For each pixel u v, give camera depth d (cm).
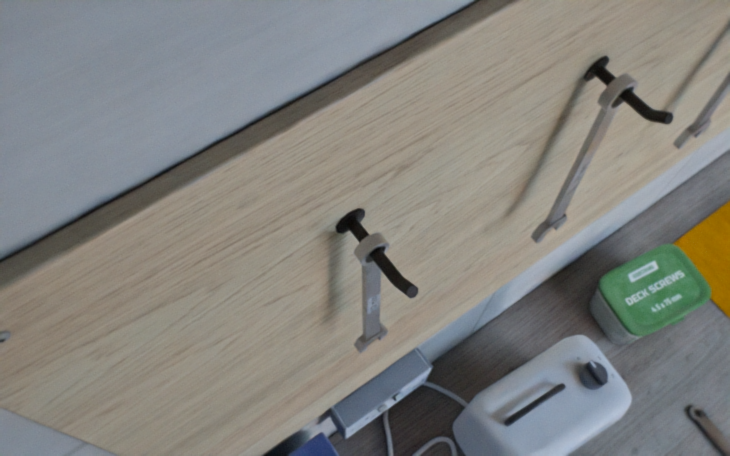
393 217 43.4
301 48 26.1
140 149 24.9
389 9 27.6
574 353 94.9
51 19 18.4
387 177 37.7
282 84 27.2
